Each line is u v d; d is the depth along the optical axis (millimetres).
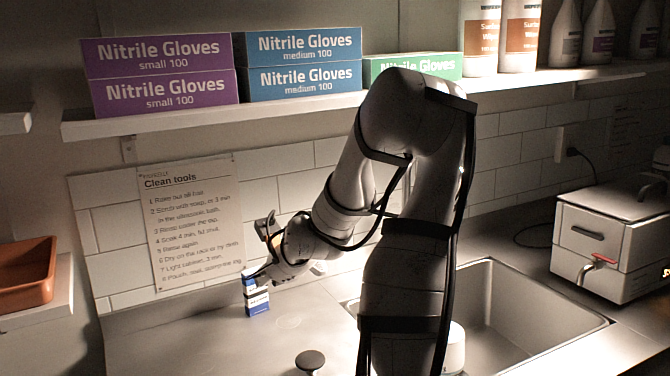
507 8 1159
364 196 640
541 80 1132
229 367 946
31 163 907
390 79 509
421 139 521
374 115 522
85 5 880
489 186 1474
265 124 1100
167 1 941
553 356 939
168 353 996
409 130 510
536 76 1121
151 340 1041
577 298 1130
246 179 1105
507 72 1200
